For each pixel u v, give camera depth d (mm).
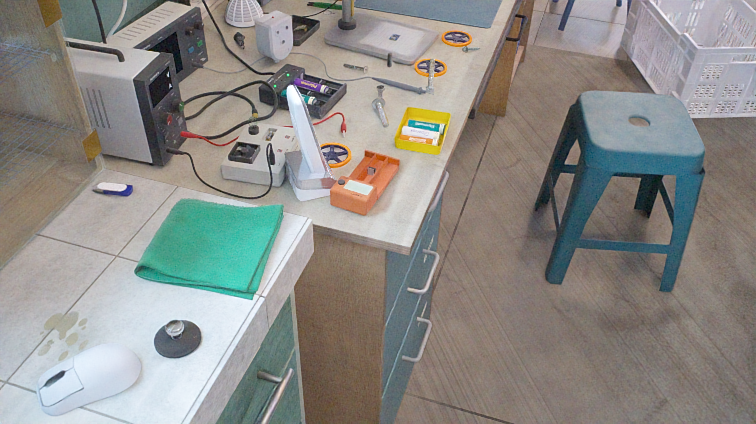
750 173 2394
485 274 2001
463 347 1802
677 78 2610
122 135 1098
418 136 1192
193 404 719
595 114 1829
